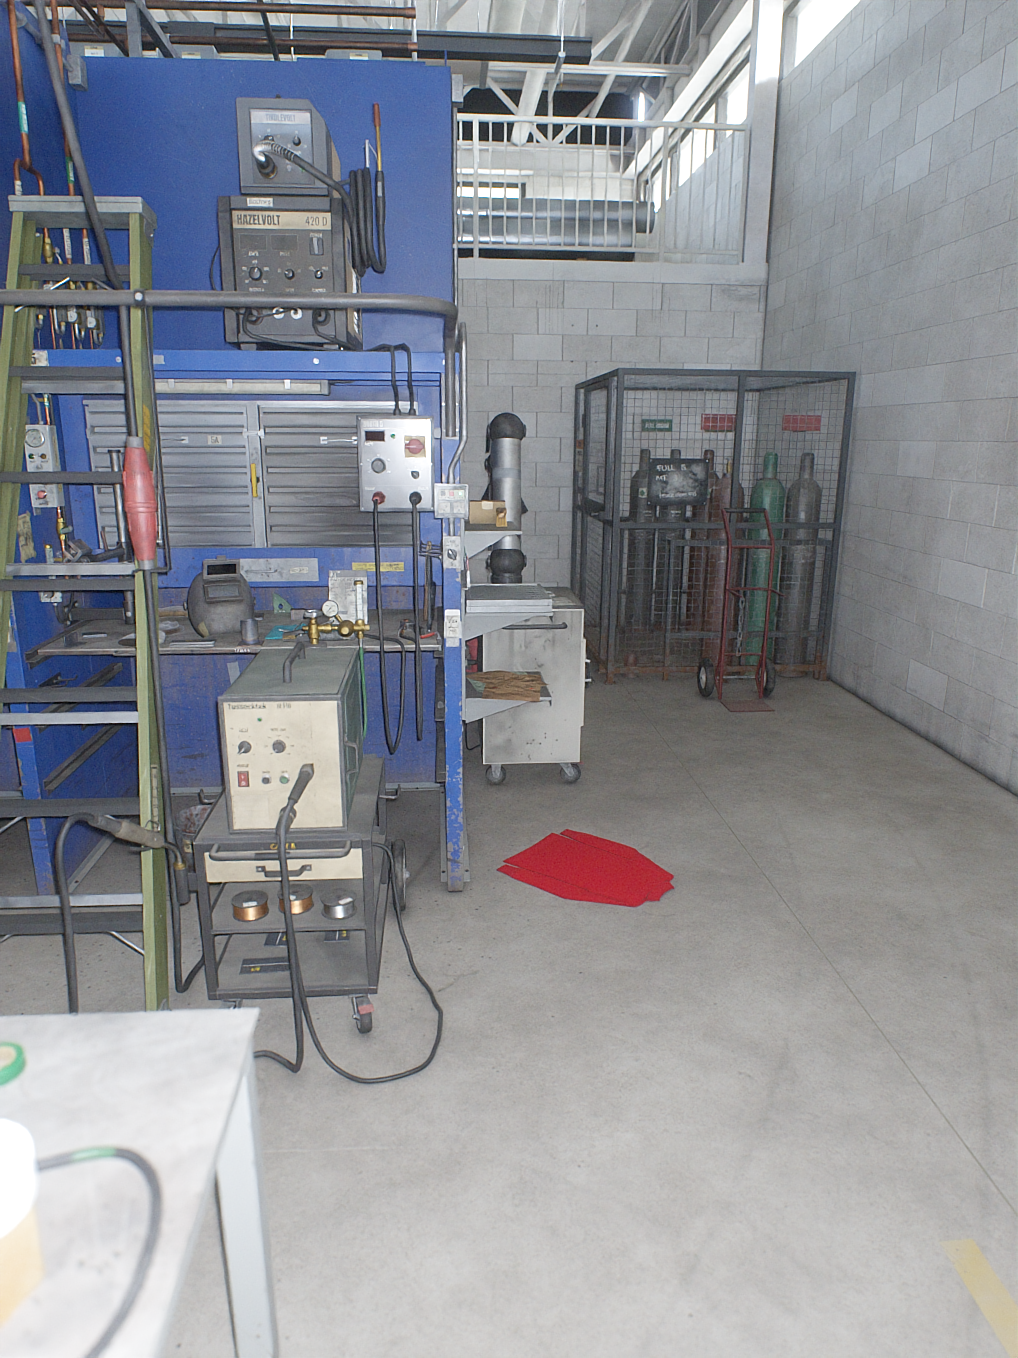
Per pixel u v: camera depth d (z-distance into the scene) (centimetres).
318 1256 179.5
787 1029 250.7
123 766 385.8
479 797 412.5
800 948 291.0
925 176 485.0
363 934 269.7
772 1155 206.0
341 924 240.9
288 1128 213.3
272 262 273.3
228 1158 116.8
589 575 682.3
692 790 422.2
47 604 312.8
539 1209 191.2
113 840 365.0
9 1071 103.0
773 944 293.3
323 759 228.4
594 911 313.5
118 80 339.7
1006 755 424.2
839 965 281.5
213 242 357.4
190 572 342.1
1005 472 421.4
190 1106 100.2
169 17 954.3
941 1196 194.4
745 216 710.4
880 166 534.1
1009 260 414.6
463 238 720.9
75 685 336.1
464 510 284.1
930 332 484.3
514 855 354.4
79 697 245.6
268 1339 125.5
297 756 227.7
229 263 269.4
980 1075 232.1
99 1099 101.0
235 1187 118.1
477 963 281.9
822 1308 168.8
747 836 373.4
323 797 231.1
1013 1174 200.1
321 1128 213.5
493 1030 249.8
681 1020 254.5
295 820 232.2
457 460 283.0
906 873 341.8
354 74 345.6
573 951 288.8
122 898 251.7
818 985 271.1
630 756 467.0
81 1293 77.7
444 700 323.4
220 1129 96.9
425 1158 204.8
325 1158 204.4
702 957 285.8
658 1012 258.1
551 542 763.7
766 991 268.1
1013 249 411.5
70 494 331.1
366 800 256.6
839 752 474.7
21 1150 77.5
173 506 337.2
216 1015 116.2
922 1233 185.1
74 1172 90.8
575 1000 263.5
